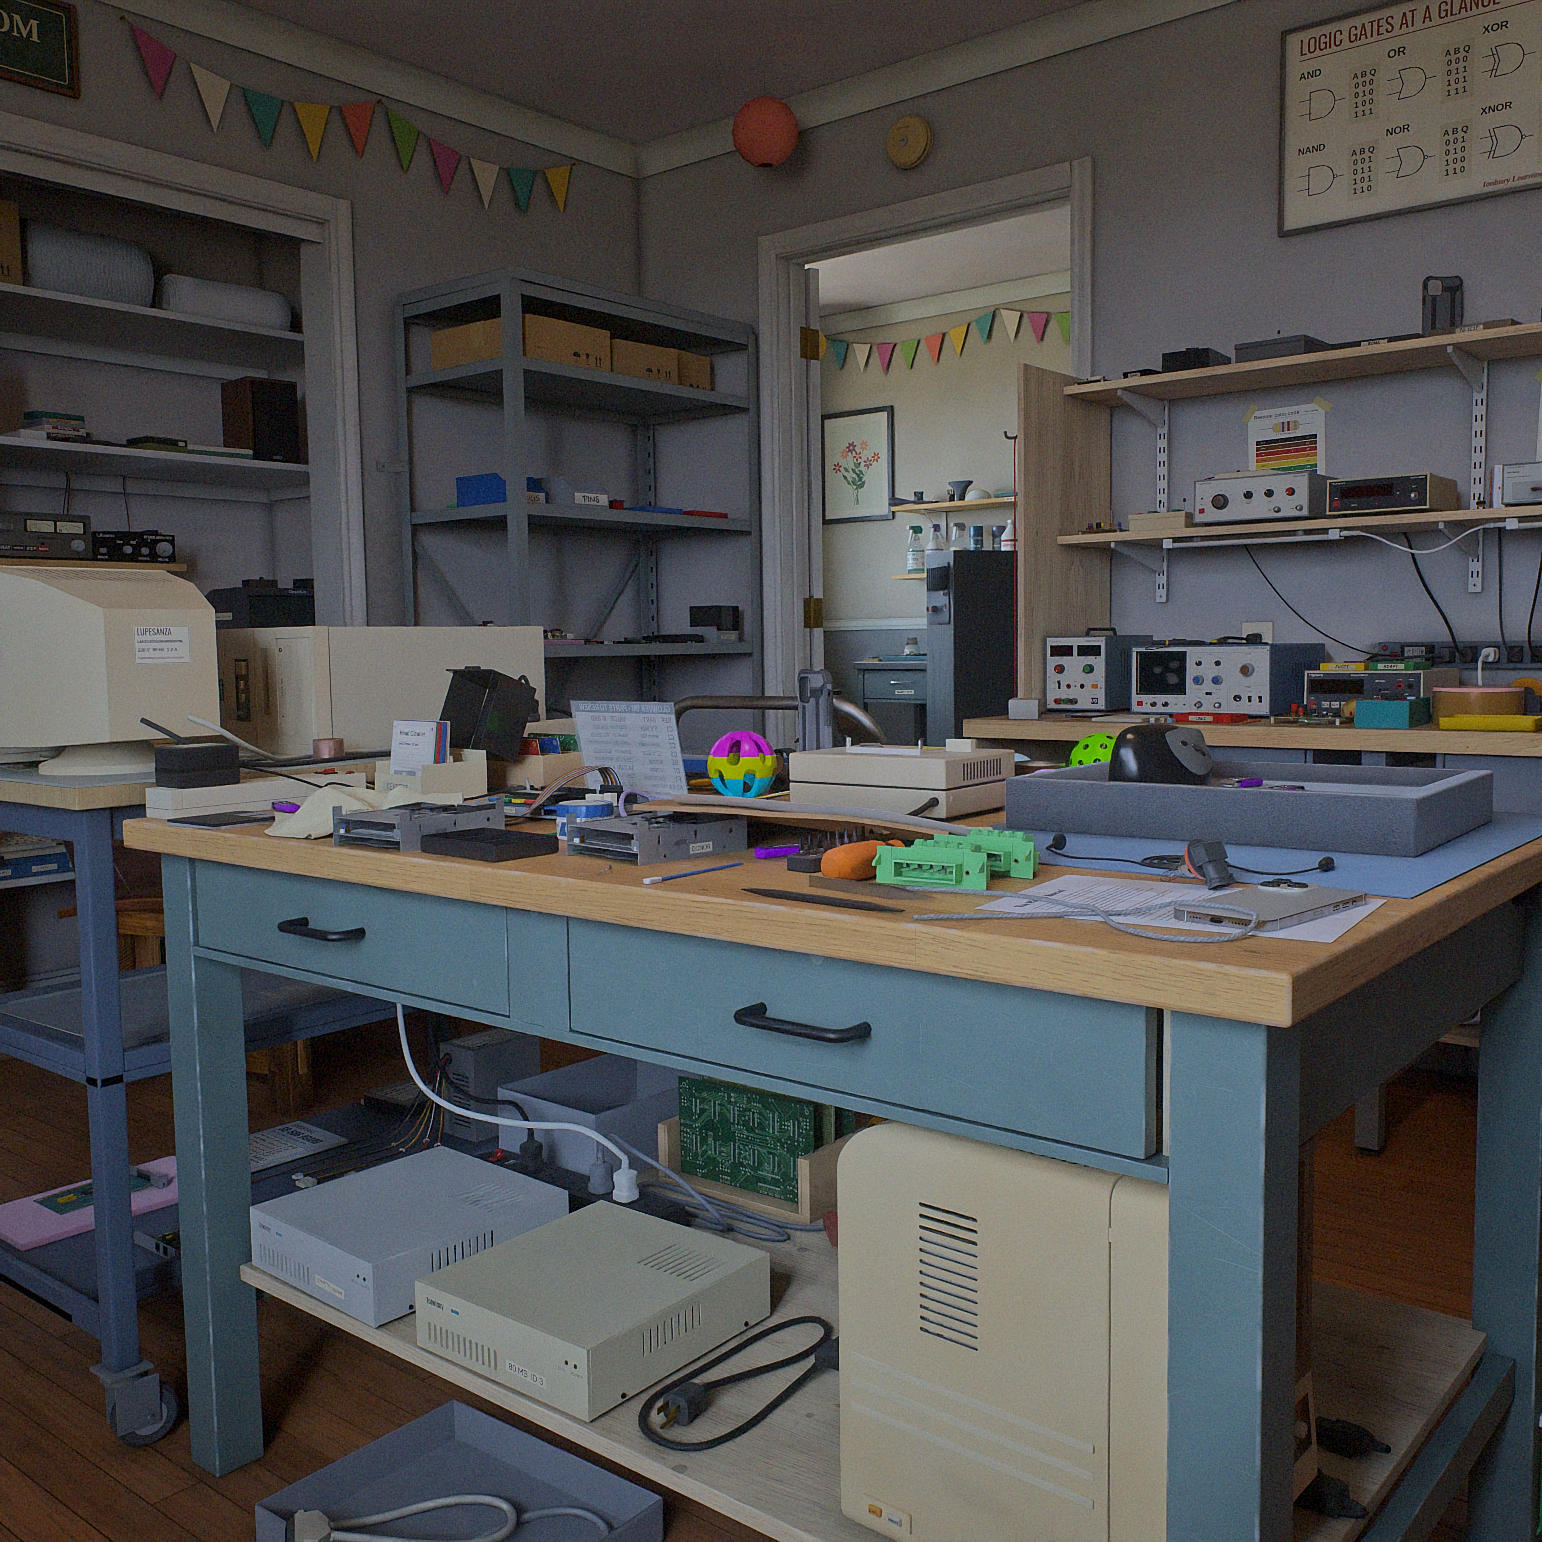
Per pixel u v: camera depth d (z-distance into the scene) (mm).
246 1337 1706
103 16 3219
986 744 3149
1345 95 3157
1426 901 1025
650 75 3863
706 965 1136
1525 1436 1469
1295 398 3281
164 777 1665
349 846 1398
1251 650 2934
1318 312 3235
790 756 1616
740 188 4242
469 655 2229
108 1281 1711
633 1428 1329
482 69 3805
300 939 1493
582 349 3756
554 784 1600
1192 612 3471
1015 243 5558
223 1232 1677
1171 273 3441
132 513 4104
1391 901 1027
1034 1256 1036
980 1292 1069
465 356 3741
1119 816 1365
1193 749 1456
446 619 4005
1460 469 3075
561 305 3796
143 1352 1993
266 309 4007
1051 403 3315
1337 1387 1382
